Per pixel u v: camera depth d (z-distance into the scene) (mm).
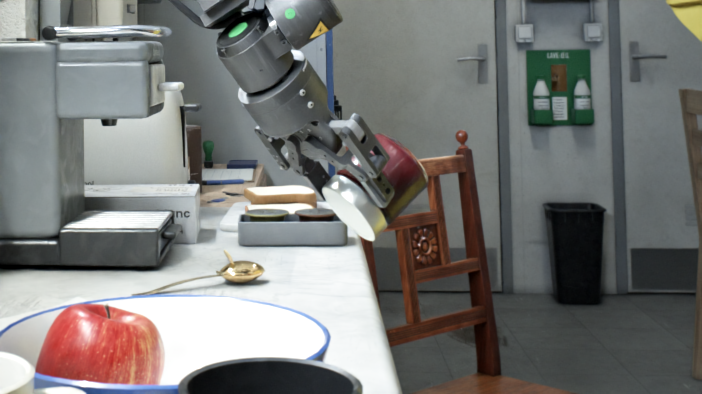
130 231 1171
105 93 1180
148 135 1475
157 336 635
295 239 1304
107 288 1093
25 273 1173
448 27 4839
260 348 694
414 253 2055
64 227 1197
